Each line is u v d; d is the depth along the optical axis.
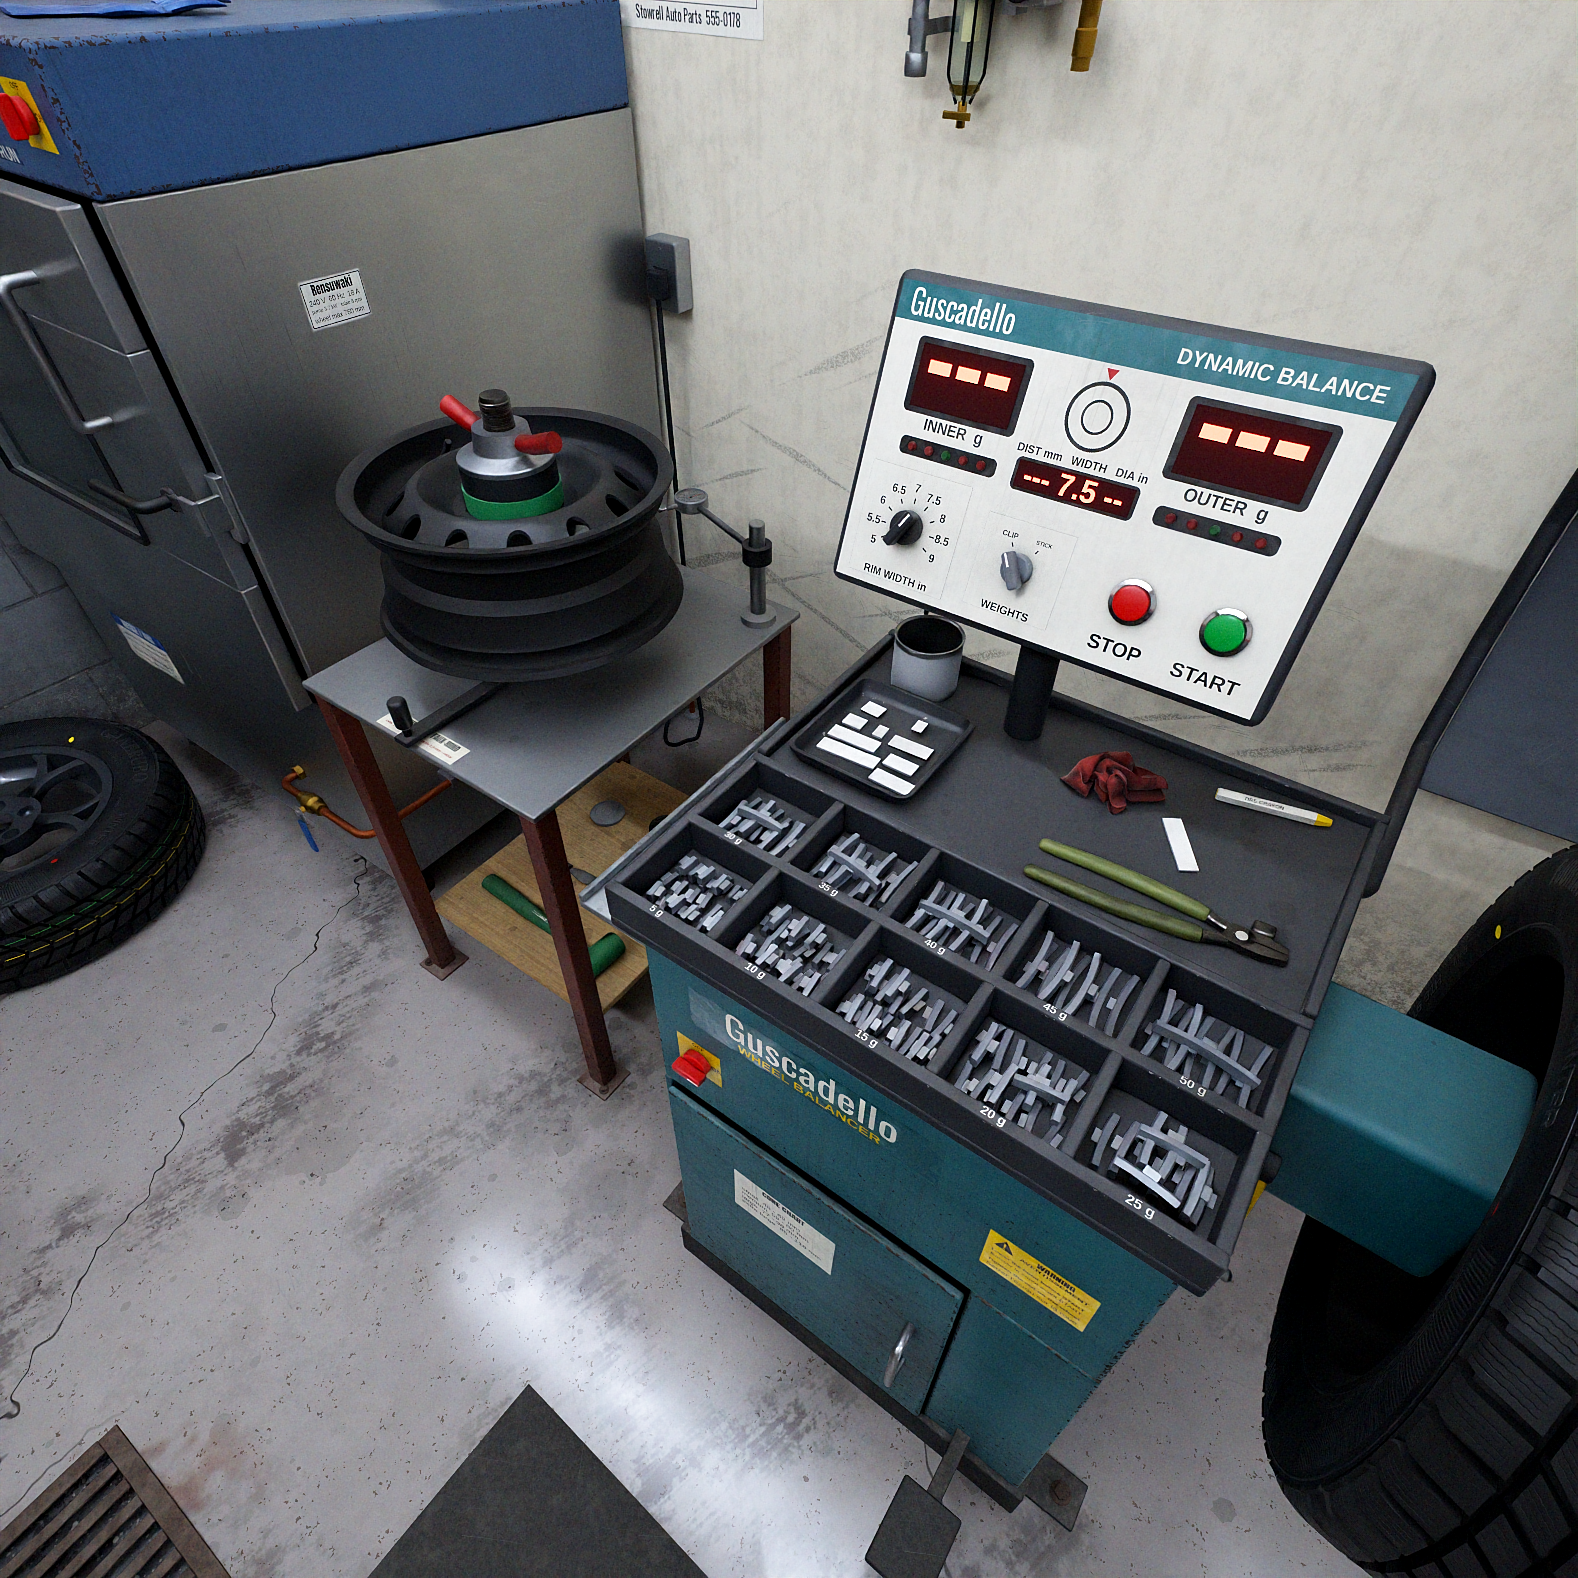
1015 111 1.313
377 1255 1.516
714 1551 1.253
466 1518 1.270
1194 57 1.173
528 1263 1.506
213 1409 1.370
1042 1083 0.766
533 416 1.411
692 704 2.482
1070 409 0.842
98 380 1.305
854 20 1.370
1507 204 1.088
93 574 1.834
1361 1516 0.653
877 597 1.946
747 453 1.933
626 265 1.756
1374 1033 0.828
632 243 1.747
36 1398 1.385
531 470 1.214
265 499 1.388
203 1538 1.269
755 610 1.525
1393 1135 0.762
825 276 1.613
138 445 1.353
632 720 1.358
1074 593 0.885
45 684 2.242
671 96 1.598
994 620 0.935
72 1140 1.658
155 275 1.174
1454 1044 0.821
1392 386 0.716
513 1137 1.656
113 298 1.178
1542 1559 0.580
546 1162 1.623
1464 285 1.146
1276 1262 1.514
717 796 0.986
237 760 2.133
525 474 1.212
